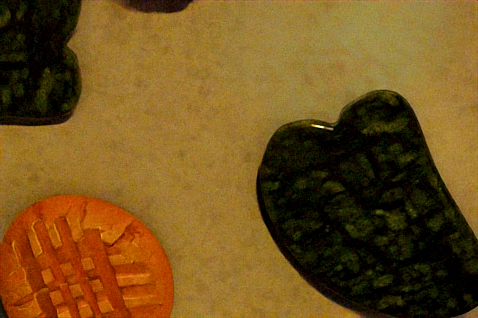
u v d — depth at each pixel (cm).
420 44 35.6
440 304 37.6
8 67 35.7
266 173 36.4
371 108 35.6
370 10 35.3
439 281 37.3
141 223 37.1
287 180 36.4
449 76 35.9
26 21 35.2
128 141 36.9
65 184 37.4
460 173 36.9
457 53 35.7
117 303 37.5
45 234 36.9
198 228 37.8
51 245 36.9
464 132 36.5
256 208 37.5
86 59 36.1
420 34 35.5
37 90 35.9
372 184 36.4
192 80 36.2
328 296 38.4
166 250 38.0
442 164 36.8
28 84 35.8
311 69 36.0
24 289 37.2
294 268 38.1
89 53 36.1
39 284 37.4
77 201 36.7
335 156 36.1
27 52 35.5
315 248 37.1
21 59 35.6
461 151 36.7
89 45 36.0
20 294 37.4
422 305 37.6
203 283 38.4
